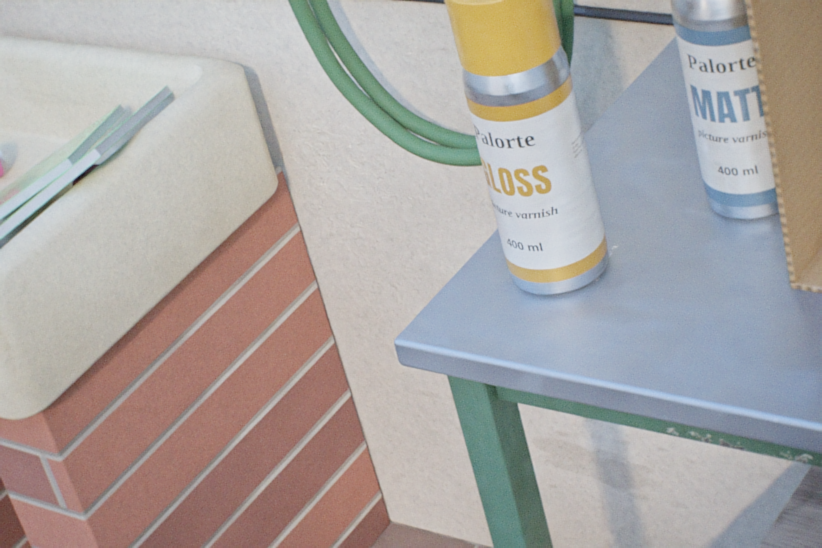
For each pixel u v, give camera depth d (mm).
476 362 1294
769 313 1255
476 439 1371
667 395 1215
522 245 1309
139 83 2129
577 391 1255
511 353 1286
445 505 2371
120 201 1943
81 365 1932
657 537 2190
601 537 2244
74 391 1973
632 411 1237
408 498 2404
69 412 1971
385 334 2253
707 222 1354
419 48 1974
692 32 1277
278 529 2266
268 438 2229
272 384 2221
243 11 2084
